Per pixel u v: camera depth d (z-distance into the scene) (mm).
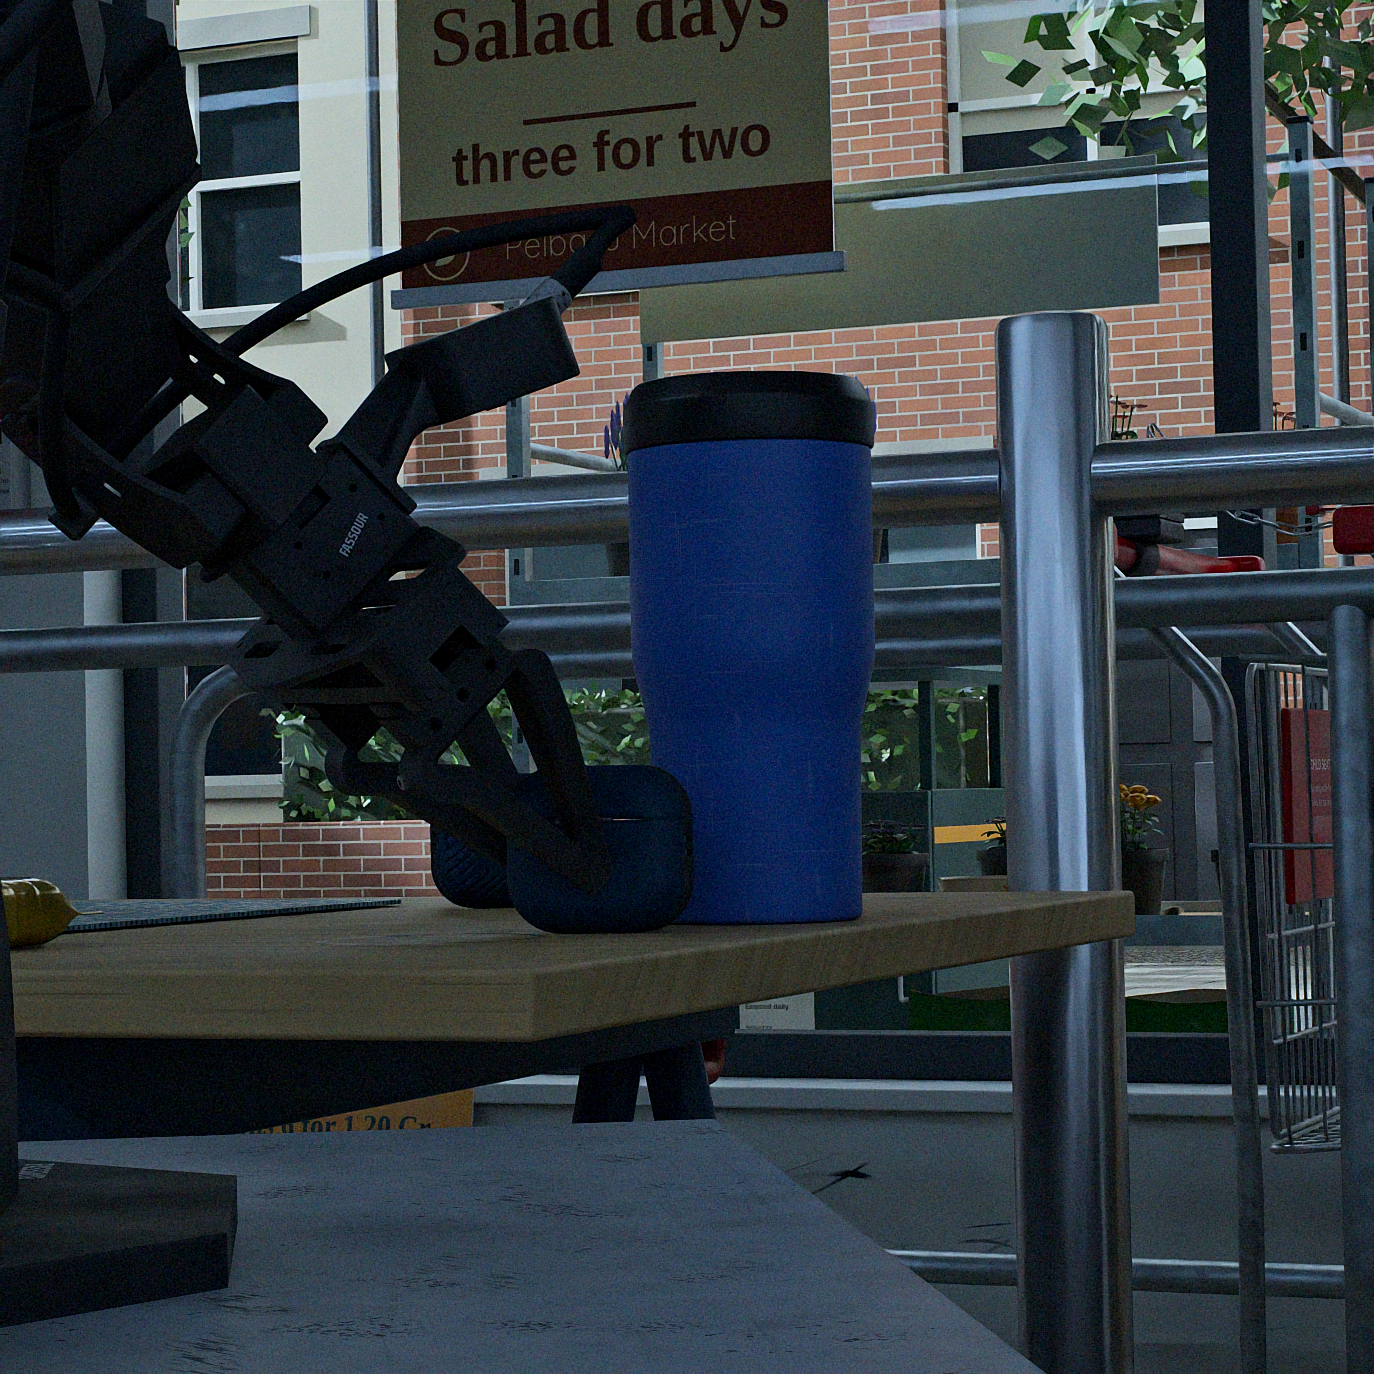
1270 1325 3796
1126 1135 1402
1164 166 4252
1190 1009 4395
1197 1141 3833
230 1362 476
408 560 976
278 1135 799
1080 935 1256
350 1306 526
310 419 976
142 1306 531
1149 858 4434
